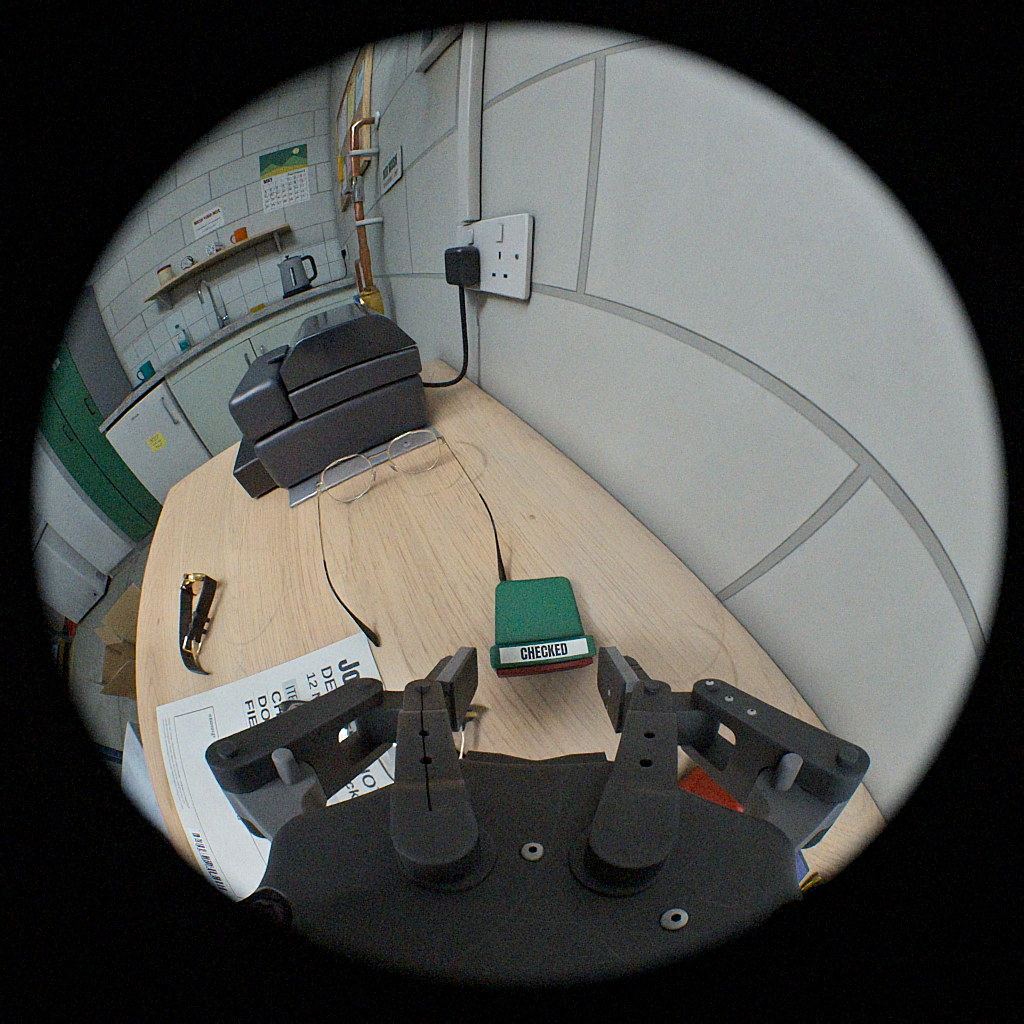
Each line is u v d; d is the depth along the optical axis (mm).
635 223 108
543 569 209
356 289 998
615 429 222
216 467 279
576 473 277
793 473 110
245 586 175
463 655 102
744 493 145
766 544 140
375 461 275
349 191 287
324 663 149
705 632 173
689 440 167
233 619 153
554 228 152
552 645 145
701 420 152
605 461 250
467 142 118
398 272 457
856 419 66
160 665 96
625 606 190
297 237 833
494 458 287
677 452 180
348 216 637
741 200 53
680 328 132
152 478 679
